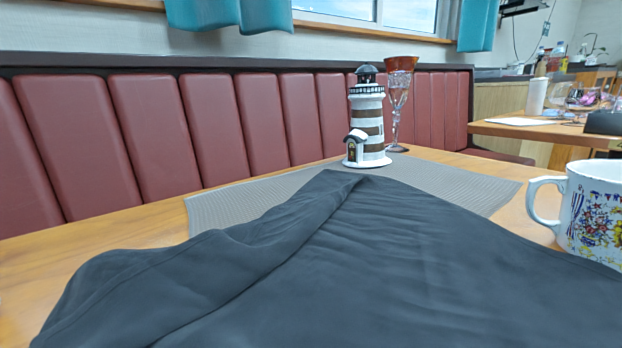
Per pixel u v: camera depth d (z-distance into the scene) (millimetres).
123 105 603
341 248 232
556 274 193
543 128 745
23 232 533
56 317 173
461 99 1566
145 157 642
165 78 646
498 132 798
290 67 833
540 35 2403
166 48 703
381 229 259
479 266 205
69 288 184
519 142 1515
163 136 659
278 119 847
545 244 230
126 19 639
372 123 442
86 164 578
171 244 257
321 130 974
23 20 542
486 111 1623
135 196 644
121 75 596
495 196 322
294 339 149
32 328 169
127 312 161
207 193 374
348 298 176
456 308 168
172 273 185
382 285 186
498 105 1561
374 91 423
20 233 531
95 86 570
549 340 143
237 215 305
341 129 1018
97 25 611
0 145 499
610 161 219
